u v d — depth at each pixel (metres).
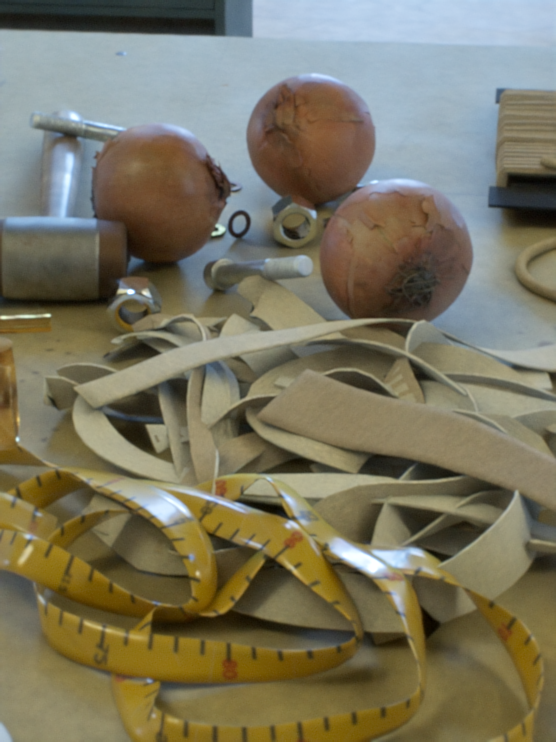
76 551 0.702
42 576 0.654
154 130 0.931
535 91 1.149
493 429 0.704
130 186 0.917
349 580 0.644
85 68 1.287
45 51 1.326
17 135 1.153
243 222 1.018
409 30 4.357
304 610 0.646
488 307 0.913
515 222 1.019
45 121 1.071
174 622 0.656
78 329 0.888
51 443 0.781
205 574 0.657
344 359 0.796
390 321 0.794
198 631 0.653
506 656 0.640
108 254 0.896
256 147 1.020
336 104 1.008
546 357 0.854
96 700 0.616
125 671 0.623
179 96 1.229
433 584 0.640
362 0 4.611
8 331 0.510
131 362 0.854
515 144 1.063
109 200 0.923
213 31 3.702
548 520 0.725
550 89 1.246
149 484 0.702
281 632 0.653
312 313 0.853
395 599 0.618
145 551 0.687
